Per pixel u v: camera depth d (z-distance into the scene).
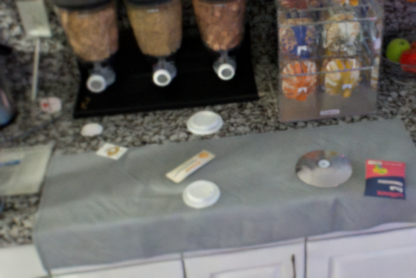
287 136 1.569
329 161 1.462
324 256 1.524
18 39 1.701
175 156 1.504
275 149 1.525
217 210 1.345
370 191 1.376
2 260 1.344
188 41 1.766
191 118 1.610
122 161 1.489
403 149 1.522
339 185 1.408
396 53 1.784
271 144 1.542
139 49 1.753
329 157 1.479
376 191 1.375
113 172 1.454
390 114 1.650
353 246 1.522
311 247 1.497
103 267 1.411
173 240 1.362
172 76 1.795
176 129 1.598
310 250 1.502
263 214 1.361
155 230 1.335
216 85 1.753
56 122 1.627
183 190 1.398
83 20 1.494
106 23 1.531
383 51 1.852
